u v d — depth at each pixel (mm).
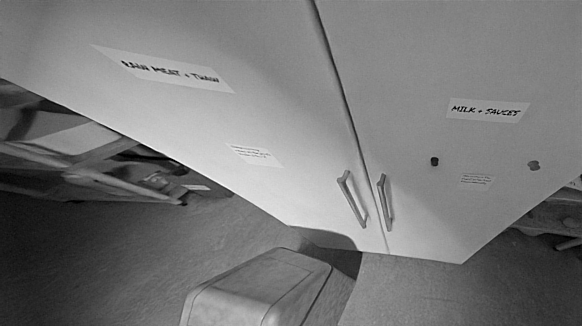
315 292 872
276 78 361
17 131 1400
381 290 1418
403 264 1531
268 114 433
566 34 268
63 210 1849
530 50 281
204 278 1495
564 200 987
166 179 1677
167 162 1997
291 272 851
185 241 1660
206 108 445
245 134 497
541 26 262
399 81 332
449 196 636
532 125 377
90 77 428
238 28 309
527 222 1370
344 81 345
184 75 388
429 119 389
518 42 275
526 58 289
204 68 370
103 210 1842
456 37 275
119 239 1691
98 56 391
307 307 847
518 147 426
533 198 585
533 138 402
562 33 267
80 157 1462
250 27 305
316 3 270
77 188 1812
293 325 791
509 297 1429
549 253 1643
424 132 418
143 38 351
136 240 1681
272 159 571
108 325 1389
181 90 417
